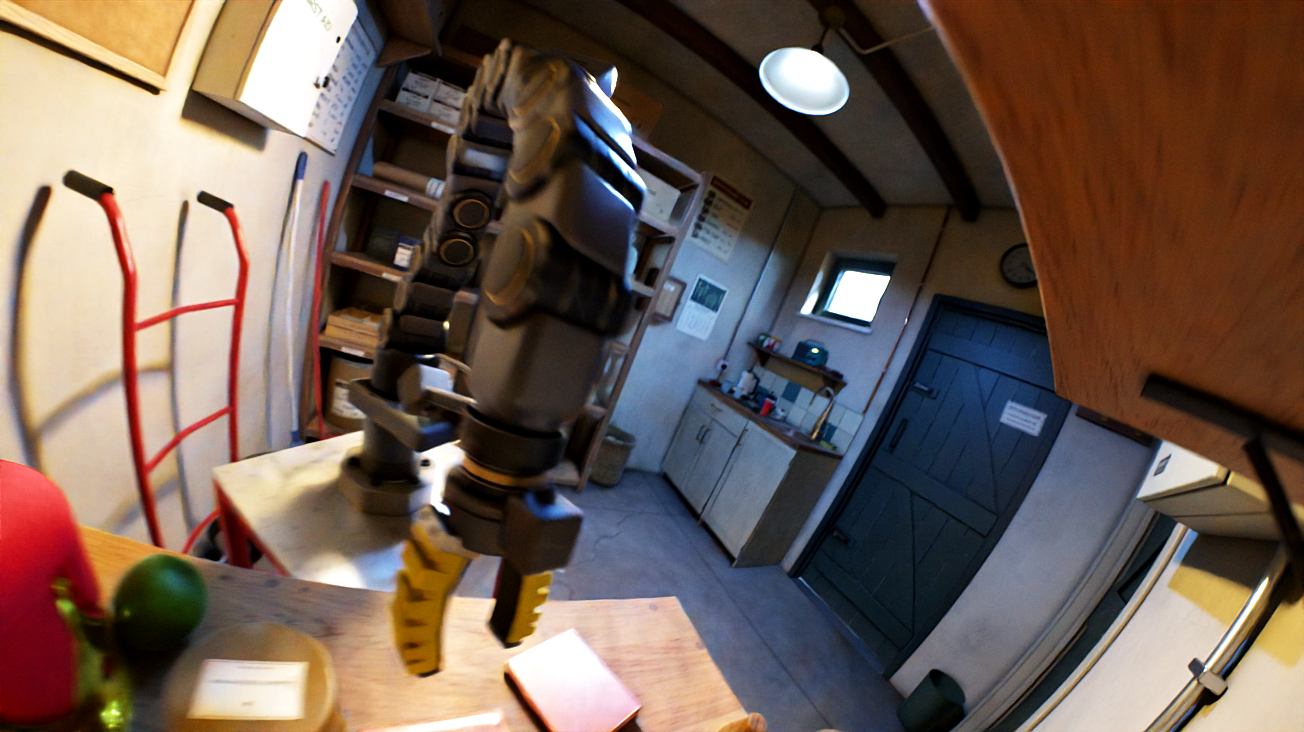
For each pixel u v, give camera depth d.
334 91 0.768
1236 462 0.073
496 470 0.133
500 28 1.382
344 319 1.371
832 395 2.219
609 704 0.275
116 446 0.361
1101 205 0.050
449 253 0.379
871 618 1.774
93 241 0.230
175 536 0.563
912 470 1.819
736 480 2.272
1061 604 0.996
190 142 0.362
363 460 0.466
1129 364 0.093
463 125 0.260
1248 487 0.103
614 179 0.140
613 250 0.139
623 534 2.042
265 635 0.145
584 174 0.123
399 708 0.204
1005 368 1.477
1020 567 1.191
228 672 0.112
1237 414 0.054
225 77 0.328
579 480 2.242
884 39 0.957
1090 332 0.097
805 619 1.864
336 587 0.266
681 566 1.961
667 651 0.382
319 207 1.039
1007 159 0.060
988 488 1.449
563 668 0.294
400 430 0.422
